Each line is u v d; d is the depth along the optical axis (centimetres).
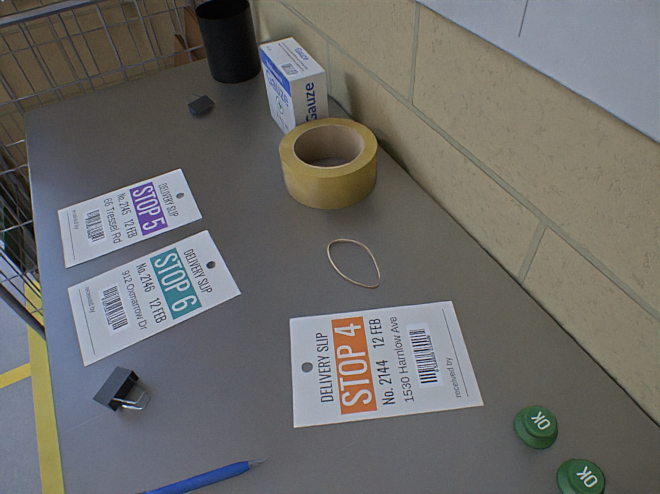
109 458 34.9
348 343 40.3
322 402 37.0
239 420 36.4
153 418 36.9
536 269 41.6
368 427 35.6
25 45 118.4
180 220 51.6
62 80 128.2
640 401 36.1
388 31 48.1
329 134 55.1
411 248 47.3
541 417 33.7
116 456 35.0
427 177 52.7
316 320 42.1
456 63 40.4
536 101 34.0
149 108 67.8
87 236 50.8
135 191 55.3
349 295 43.8
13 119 128.7
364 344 40.2
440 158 48.7
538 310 41.6
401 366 38.6
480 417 35.6
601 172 31.3
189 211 52.5
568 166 33.7
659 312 31.3
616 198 31.0
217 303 43.9
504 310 41.8
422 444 34.5
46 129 65.7
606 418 34.9
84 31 122.9
